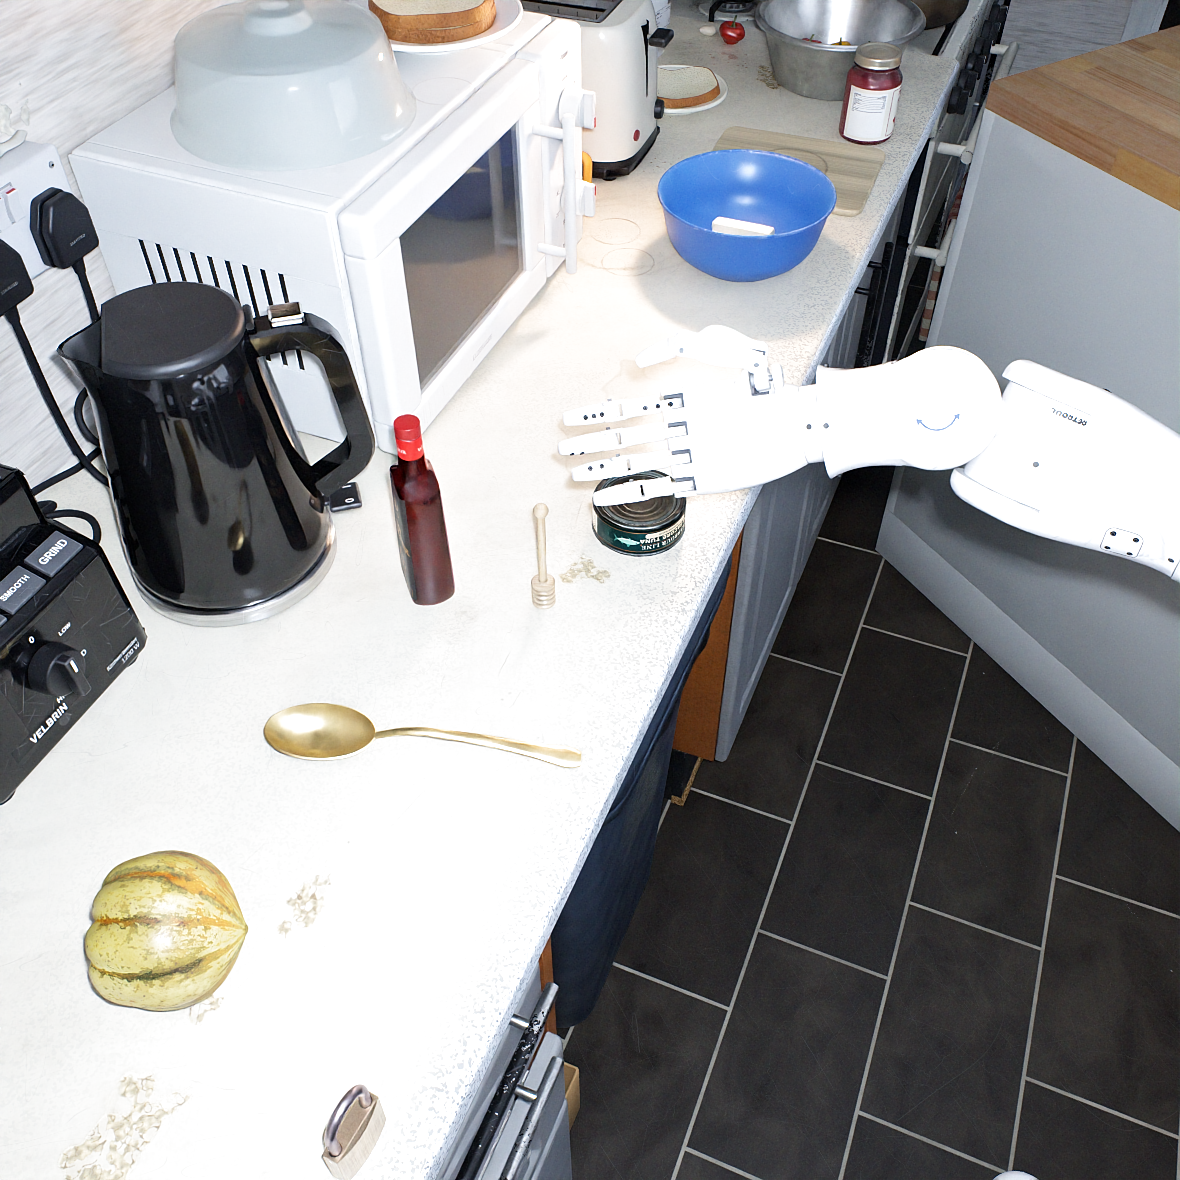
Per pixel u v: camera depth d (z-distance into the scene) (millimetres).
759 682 2085
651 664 932
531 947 770
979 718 2028
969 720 2025
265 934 772
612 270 1343
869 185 1463
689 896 1792
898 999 1679
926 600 2223
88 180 996
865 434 754
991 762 1964
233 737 884
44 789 852
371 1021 731
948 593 2162
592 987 1588
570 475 1093
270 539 921
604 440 828
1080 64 1679
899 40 1578
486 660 936
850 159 1511
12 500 815
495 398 1176
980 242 1772
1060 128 1572
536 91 1130
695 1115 1569
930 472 2077
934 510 2107
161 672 928
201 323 839
